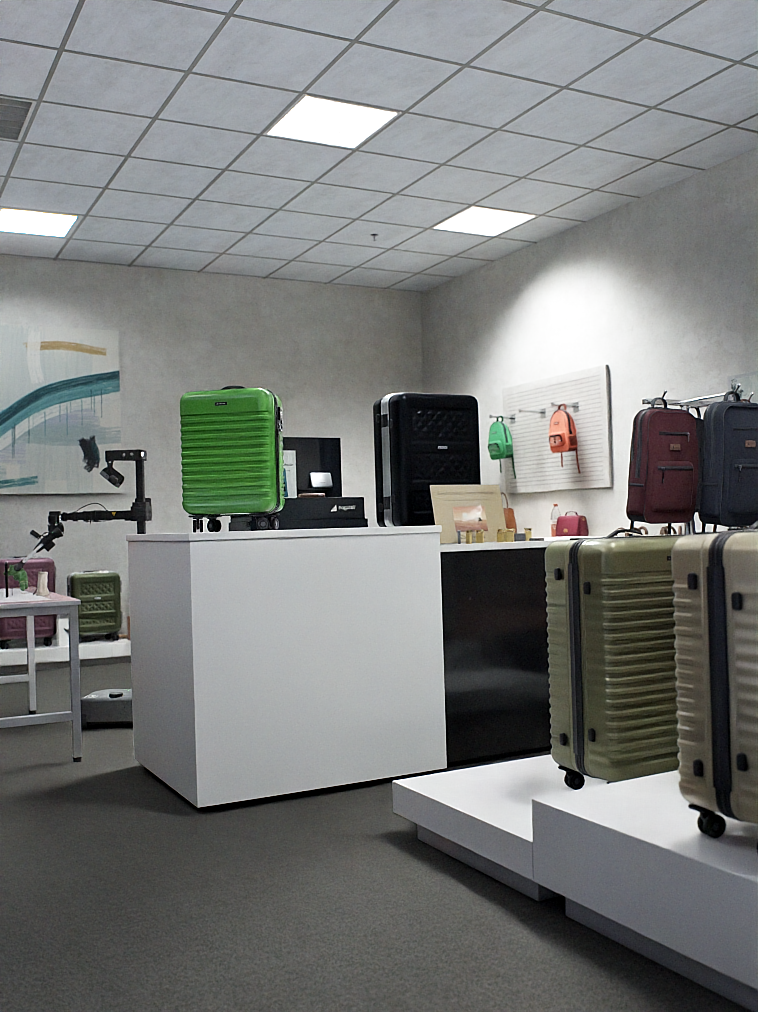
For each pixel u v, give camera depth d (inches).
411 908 100.87
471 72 193.31
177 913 101.19
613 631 108.52
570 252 299.27
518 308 323.16
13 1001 82.35
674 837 85.04
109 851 121.70
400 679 151.12
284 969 87.51
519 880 104.50
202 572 137.45
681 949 80.80
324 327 359.66
